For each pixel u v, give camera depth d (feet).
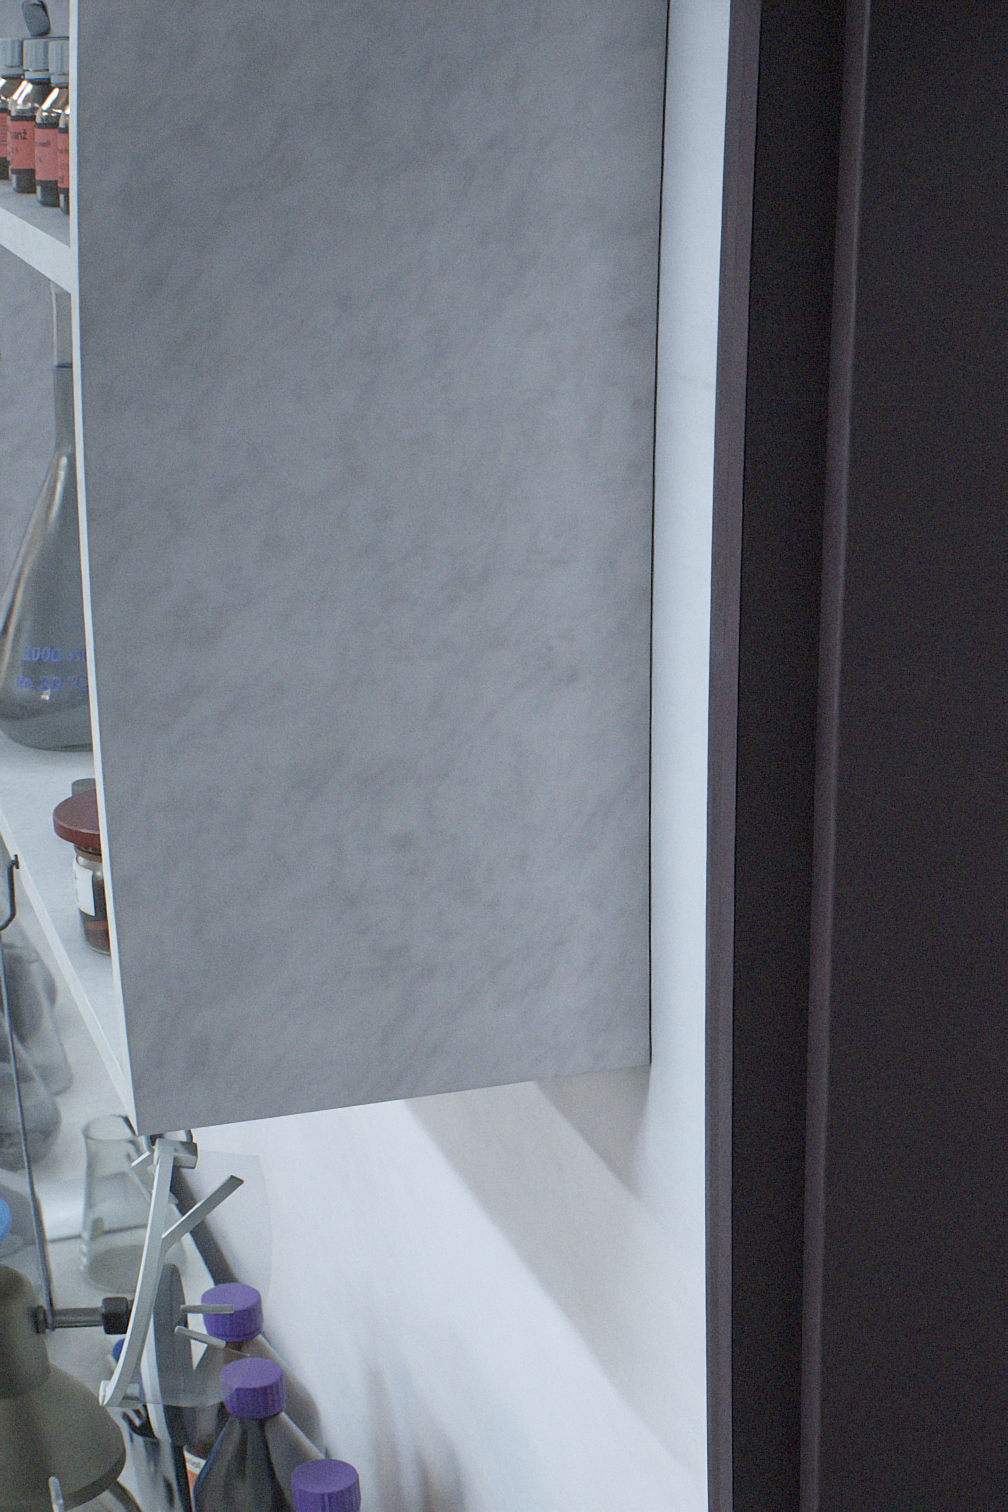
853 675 2.800
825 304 2.654
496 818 3.142
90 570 2.789
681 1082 3.294
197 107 2.618
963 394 2.715
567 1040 3.315
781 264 2.614
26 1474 4.207
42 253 2.912
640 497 3.049
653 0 2.788
